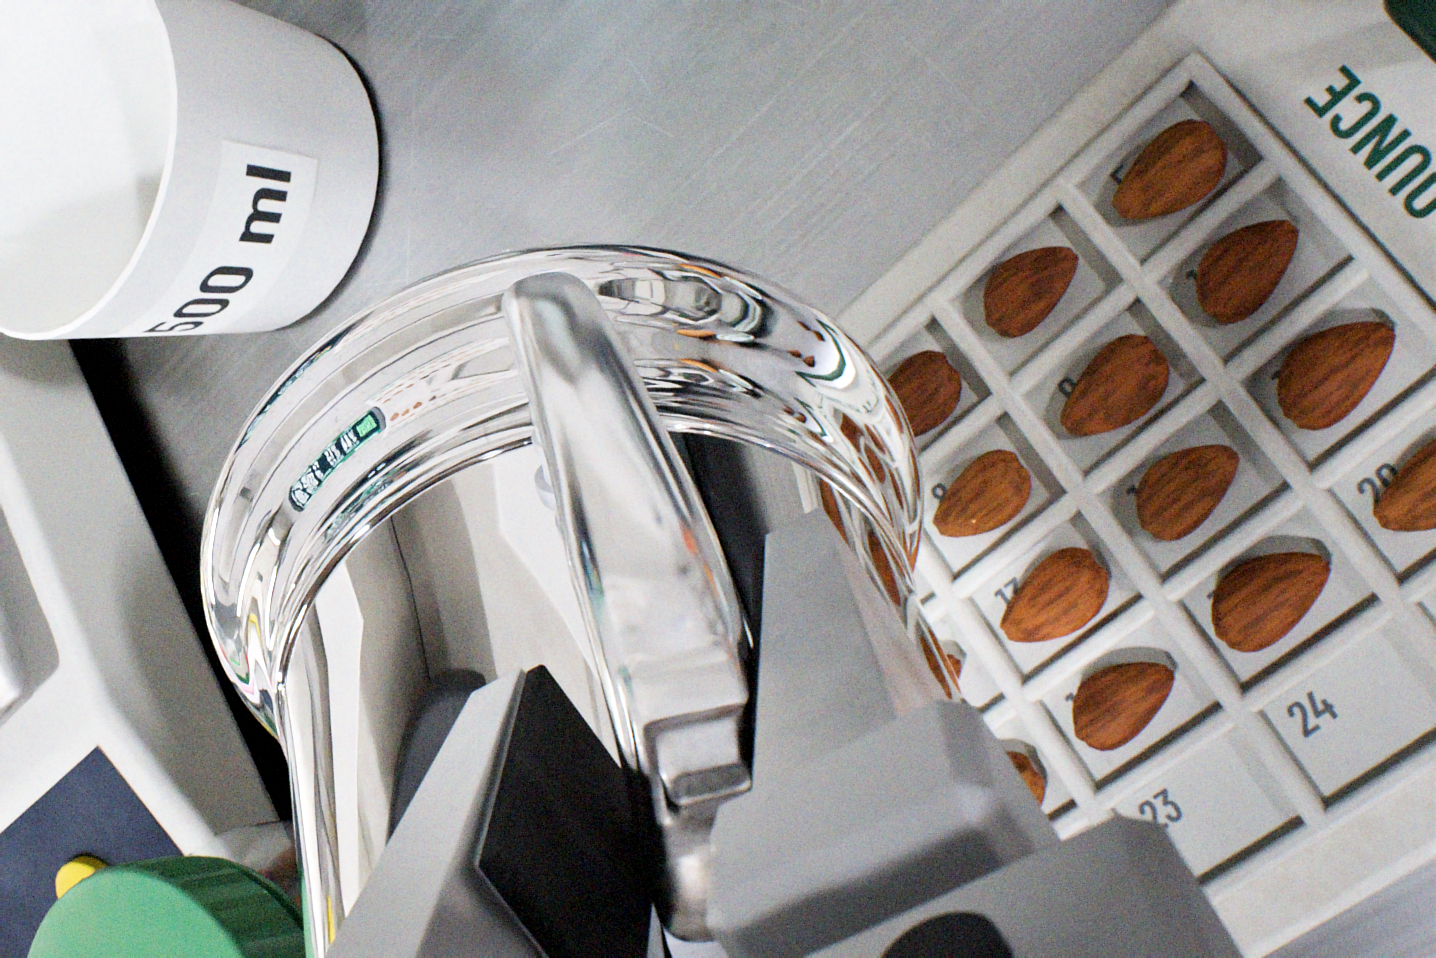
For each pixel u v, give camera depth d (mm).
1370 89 278
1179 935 66
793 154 373
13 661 459
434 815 138
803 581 134
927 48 350
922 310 336
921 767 88
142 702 461
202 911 306
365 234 466
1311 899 277
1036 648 318
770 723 114
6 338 524
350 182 453
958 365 334
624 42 408
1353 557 273
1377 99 277
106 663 462
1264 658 286
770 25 379
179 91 409
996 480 319
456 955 120
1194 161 294
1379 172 277
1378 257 273
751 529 204
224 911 306
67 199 503
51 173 501
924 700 126
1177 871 71
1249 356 288
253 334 496
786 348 240
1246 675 289
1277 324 285
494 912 128
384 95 464
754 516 207
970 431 327
